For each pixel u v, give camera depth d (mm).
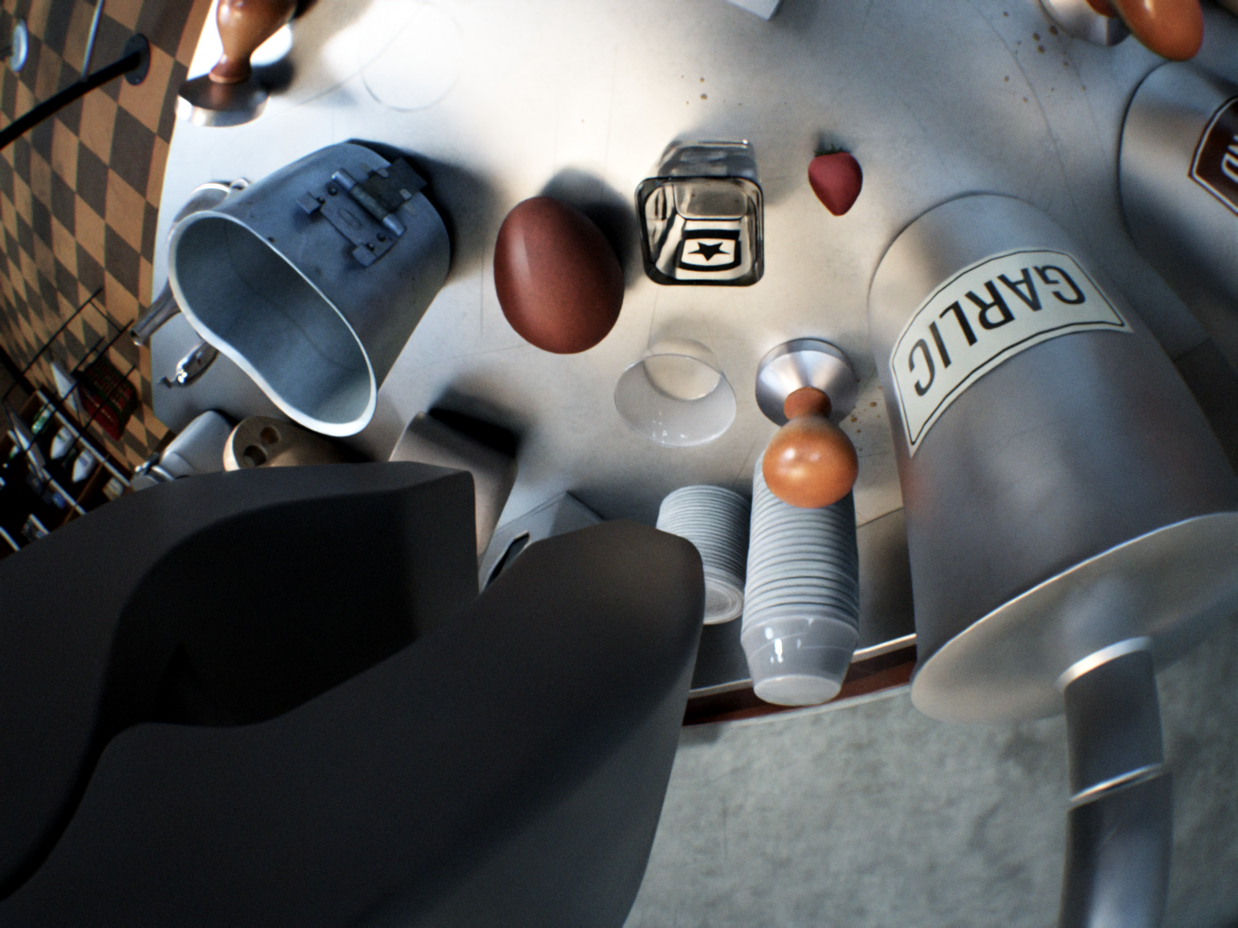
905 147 192
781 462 246
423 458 335
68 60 707
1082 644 102
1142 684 88
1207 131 76
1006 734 216
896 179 204
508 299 234
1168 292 180
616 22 179
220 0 130
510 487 357
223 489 64
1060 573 90
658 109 207
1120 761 79
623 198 244
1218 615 84
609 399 341
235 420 452
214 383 416
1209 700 116
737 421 333
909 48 157
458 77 206
